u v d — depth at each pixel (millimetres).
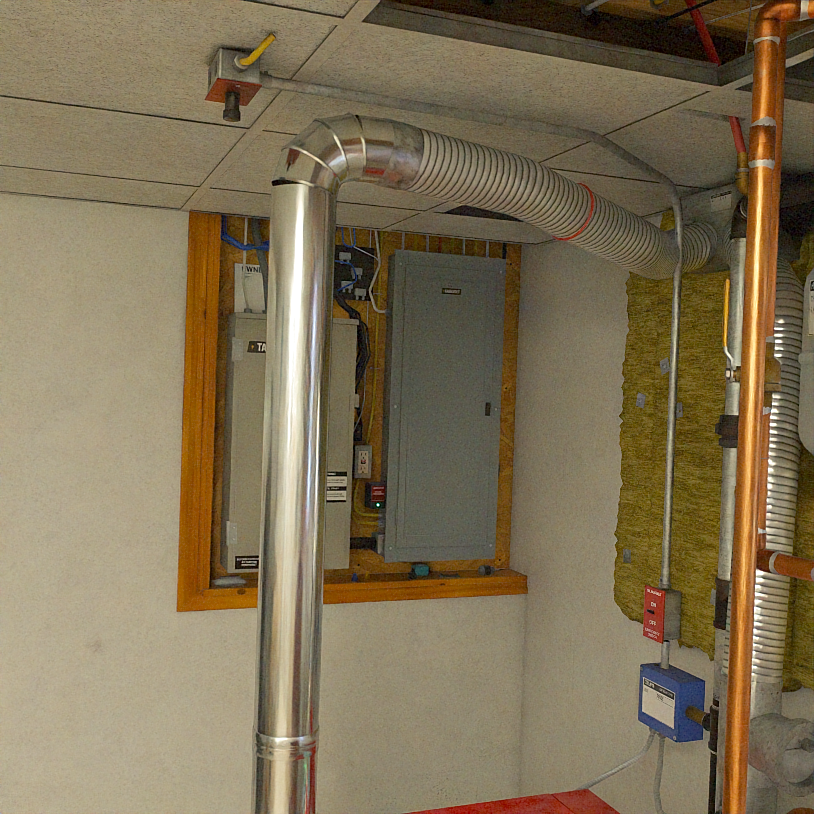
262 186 2364
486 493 3130
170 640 2764
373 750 3001
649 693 2064
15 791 2624
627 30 2060
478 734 3133
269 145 1950
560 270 3023
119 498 2700
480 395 3111
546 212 1680
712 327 2249
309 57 1415
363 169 1502
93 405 2668
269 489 1472
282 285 1460
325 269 1472
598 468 2787
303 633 1472
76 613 2668
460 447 3091
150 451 2727
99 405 2673
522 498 3219
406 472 3023
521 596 3175
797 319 1752
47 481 2630
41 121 1828
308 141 1462
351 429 2922
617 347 2712
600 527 2769
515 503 3265
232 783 2842
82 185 2432
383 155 1498
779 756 1600
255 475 2819
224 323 2912
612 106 1602
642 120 1667
